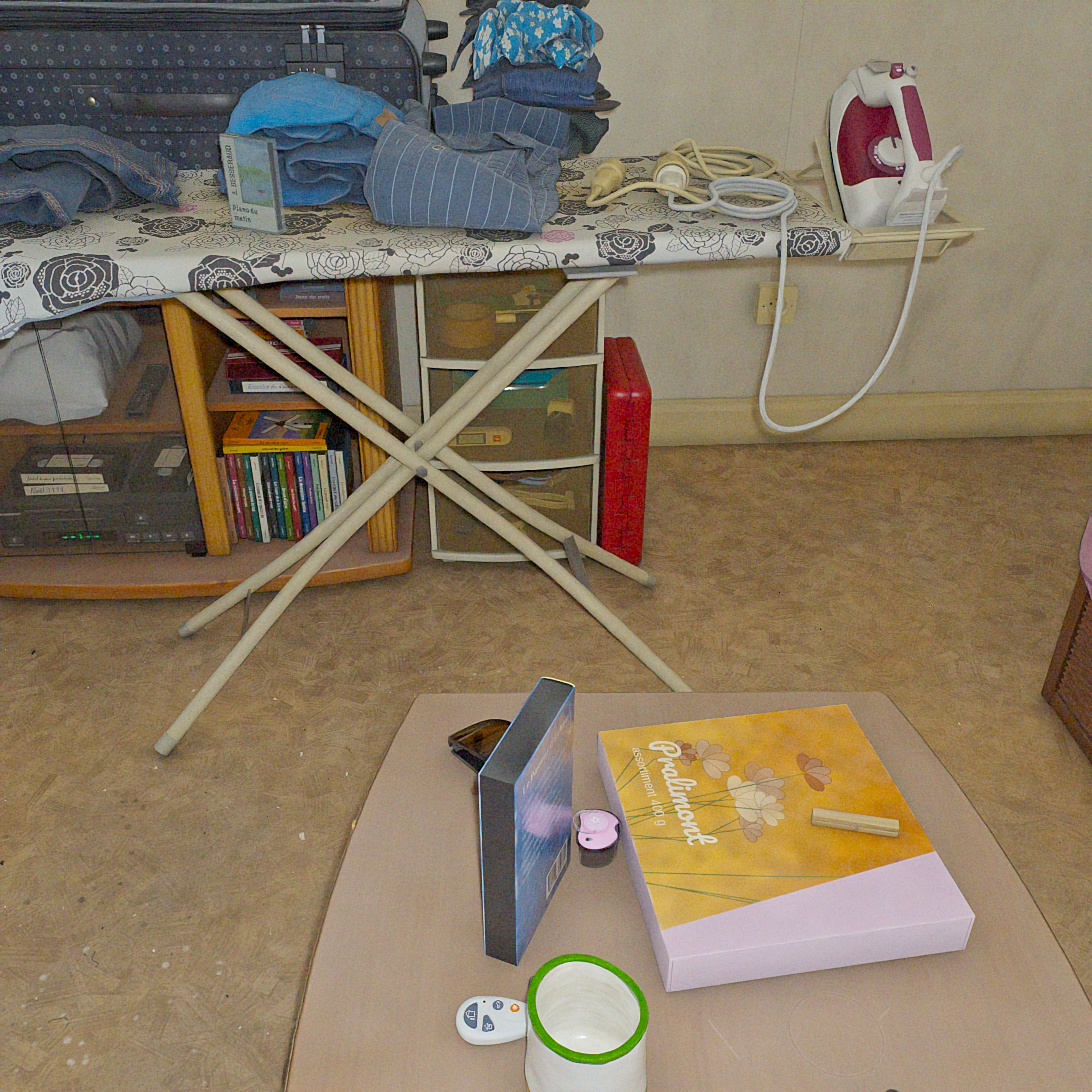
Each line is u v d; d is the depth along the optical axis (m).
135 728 1.764
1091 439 2.606
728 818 0.979
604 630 1.982
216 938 1.434
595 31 1.811
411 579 2.113
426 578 2.116
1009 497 2.381
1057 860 1.549
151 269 1.269
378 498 1.659
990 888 0.973
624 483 2.028
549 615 2.019
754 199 1.491
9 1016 1.342
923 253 1.522
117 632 1.971
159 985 1.377
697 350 2.465
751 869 0.931
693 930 0.880
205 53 1.655
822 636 1.971
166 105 1.651
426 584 2.099
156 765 1.695
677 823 0.973
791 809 0.988
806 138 2.235
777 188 1.462
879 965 0.907
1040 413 2.591
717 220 1.412
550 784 0.880
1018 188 2.318
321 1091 0.815
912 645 1.951
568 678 1.870
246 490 2.077
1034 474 2.466
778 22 2.117
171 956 1.412
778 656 1.923
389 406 1.678
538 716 0.856
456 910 0.949
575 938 0.926
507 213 1.332
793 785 1.013
